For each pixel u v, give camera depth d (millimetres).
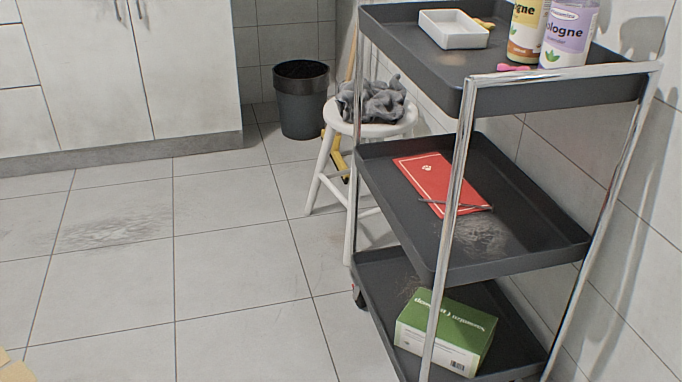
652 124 833
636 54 843
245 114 2604
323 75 2226
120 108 2005
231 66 2030
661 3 779
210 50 1975
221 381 1309
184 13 1877
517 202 1143
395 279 1430
